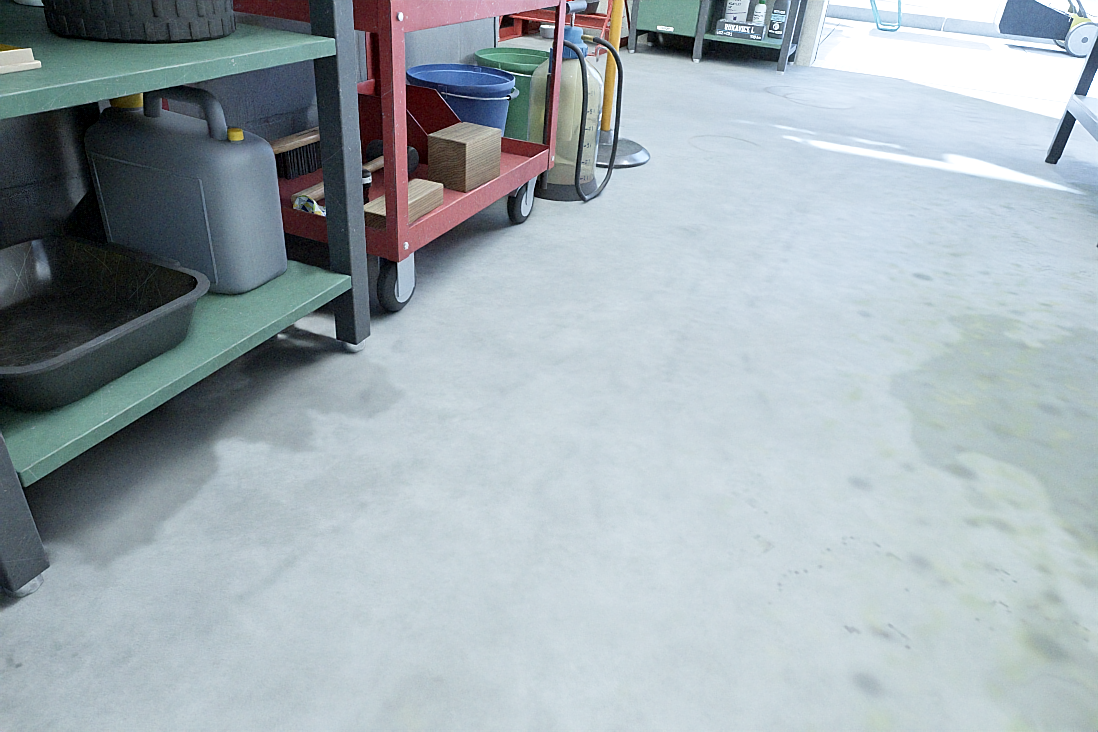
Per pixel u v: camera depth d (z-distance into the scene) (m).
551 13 4.093
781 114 2.996
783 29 3.892
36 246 0.984
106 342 0.788
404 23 1.070
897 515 0.965
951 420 1.165
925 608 0.834
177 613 0.753
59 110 1.178
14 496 0.709
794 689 0.732
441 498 0.926
